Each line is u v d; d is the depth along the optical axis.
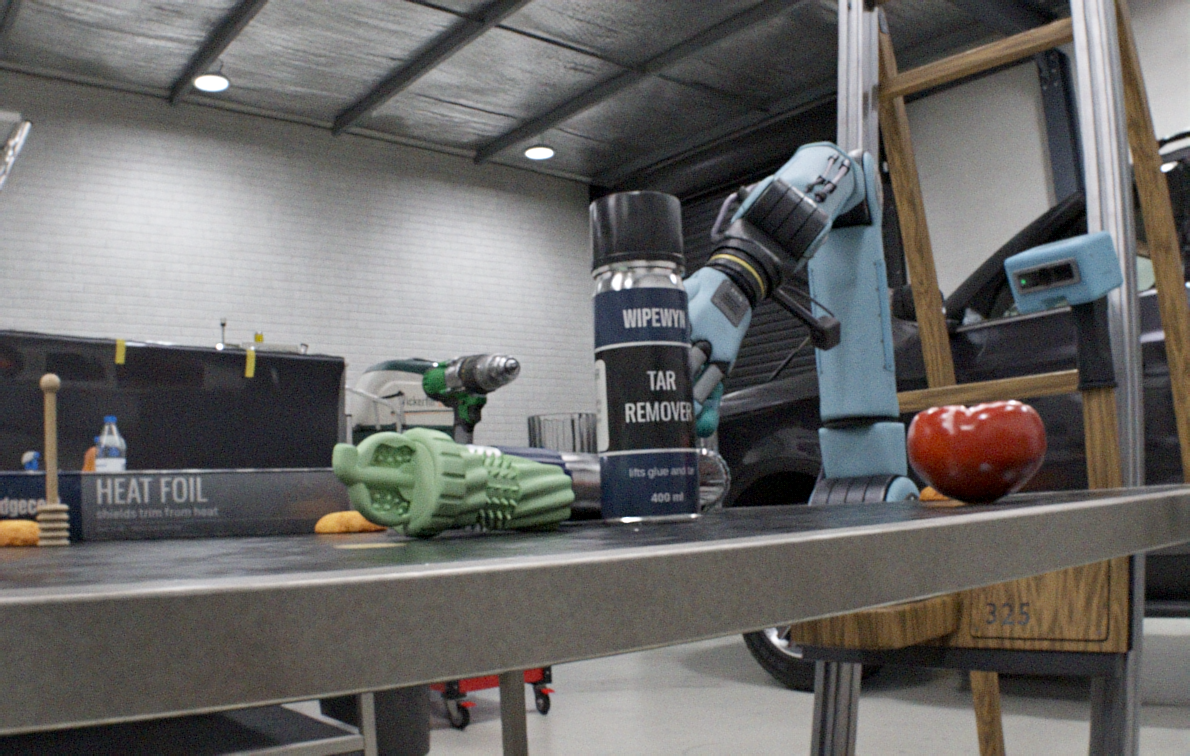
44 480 0.749
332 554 0.394
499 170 12.006
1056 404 3.356
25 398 5.041
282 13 8.174
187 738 2.263
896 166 1.754
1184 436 1.462
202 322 9.599
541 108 10.559
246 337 9.871
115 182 9.162
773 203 0.948
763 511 0.925
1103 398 1.185
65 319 8.764
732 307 0.894
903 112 1.756
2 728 0.197
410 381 7.634
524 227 12.149
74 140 8.935
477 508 0.570
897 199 1.762
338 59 9.070
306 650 0.244
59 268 8.765
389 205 11.037
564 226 12.529
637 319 0.660
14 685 0.200
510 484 0.591
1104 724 1.164
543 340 12.151
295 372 6.021
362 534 0.731
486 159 11.638
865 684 4.283
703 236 11.426
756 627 0.341
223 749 2.153
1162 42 7.528
